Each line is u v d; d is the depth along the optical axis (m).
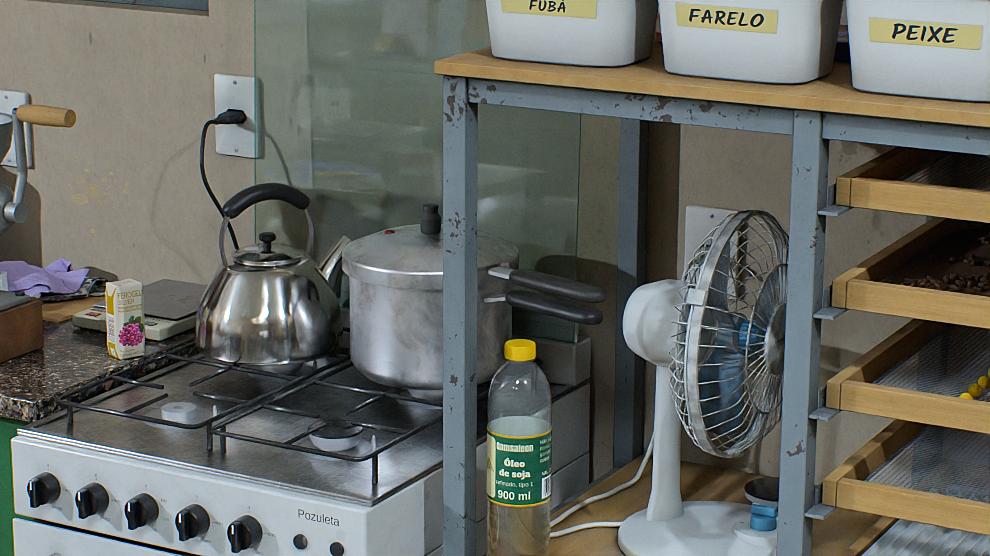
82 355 3.026
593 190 2.976
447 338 2.540
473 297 2.534
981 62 2.201
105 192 3.385
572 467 2.989
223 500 2.617
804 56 2.304
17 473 2.769
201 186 3.293
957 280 2.390
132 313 2.996
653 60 2.469
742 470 2.958
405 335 2.788
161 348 3.060
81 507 2.684
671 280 2.636
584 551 2.664
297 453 2.699
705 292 2.473
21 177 2.938
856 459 2.447
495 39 2.464
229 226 3.176
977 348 2.762
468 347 2.539
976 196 2.235
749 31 2.308
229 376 3.003
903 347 2.528
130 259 3.389
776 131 2.292
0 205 2.939
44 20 3.370
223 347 2.920
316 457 2.682
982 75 2.205
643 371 2.982
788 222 2.849
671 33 2.359
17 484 2.773
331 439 2.683
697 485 2.890
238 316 2.907
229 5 3.198
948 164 2.506
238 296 2.915
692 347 2.475
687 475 2.927
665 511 2.683
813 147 2.272
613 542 2.693
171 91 3.282
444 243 2.514
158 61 3.282
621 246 2.926
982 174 2.453
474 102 2.460
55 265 3.412
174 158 3.306
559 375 2.970
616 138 2.942
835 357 2.858
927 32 2.215
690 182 2.904
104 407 2.869
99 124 3.362
